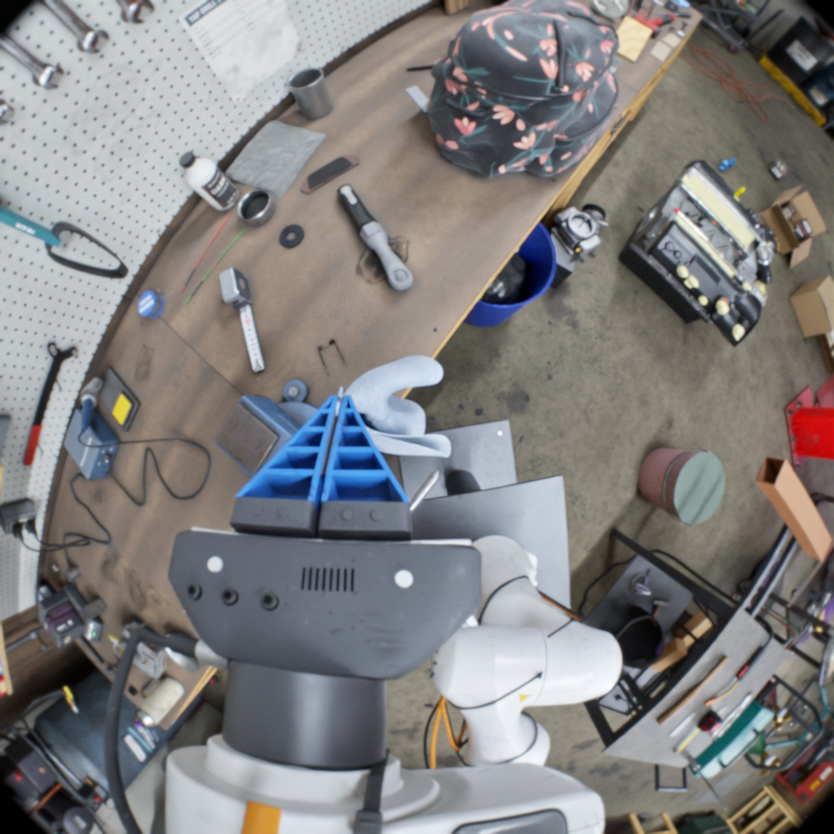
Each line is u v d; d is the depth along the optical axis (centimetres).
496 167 55.0
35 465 51.9
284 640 9.2
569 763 155.1
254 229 62.2
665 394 152.4
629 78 59.0
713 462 119.2
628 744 65.0
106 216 41.9
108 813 43.9
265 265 62.2
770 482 63.7
